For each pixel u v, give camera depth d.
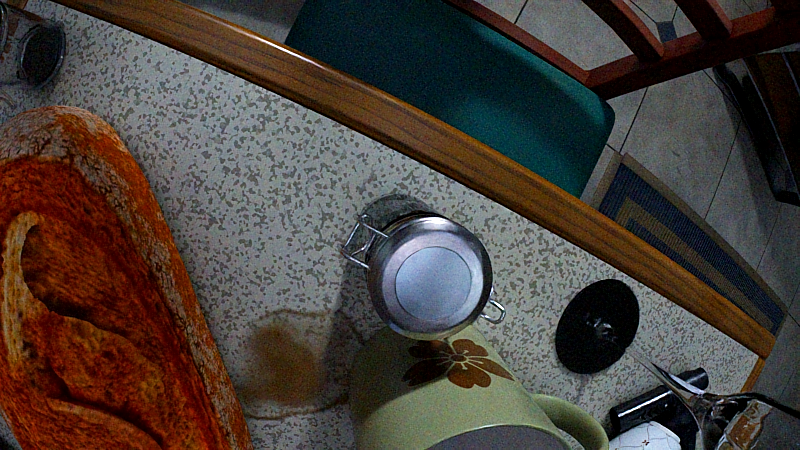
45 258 0.157
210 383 0.226
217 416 0.223
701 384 0.302
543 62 0.543
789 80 0.971
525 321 0.296
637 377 0.323
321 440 0.292
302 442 0.290
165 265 0.217
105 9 0.218
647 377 0.325
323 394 0.285
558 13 1.002
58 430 0.154
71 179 0.173
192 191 0.250
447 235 0.178
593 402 0.320
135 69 0.231
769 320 1.332
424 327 0.183
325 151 0.258
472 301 0.184
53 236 0.162
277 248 0.264
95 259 0.176
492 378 0.206
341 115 0.255
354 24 0.495
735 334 0.338
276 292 0.268
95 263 0.175
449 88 0.522
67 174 0.172
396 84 0.513
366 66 0.505
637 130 1.089
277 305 0.270
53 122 0.178
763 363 0.358
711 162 1.147
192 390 0.208
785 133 0.998
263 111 0.248
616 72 0.526
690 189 1.149
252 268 0.264
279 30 0.924
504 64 0.527
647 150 1.104
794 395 1.508
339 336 0.279
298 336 0.275
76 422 0.156
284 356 0.276
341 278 0.272
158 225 0.225
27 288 0.153
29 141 0.165
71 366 0.160
